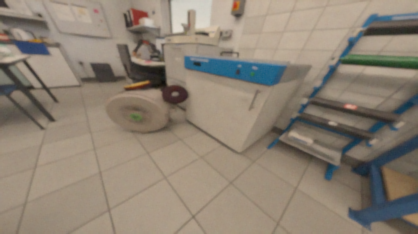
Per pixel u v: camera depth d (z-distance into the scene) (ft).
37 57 6.301
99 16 7.982
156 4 6.720
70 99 6.016
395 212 1.772
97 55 8.975
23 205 2.016
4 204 2.010
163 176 2.656
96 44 8.634
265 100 2.190
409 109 2.370
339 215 2.209
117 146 3.369
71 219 1.897
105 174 2.605
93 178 2.508
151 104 3.260
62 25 7.286
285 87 2.493
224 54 4.346
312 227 2.017
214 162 3.099
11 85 3.697
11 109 4.764
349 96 2.870
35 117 4.377
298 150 3.742
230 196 2.373
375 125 2.673
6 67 3.074
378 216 1.927
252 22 3.726
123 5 8.411
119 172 2.669
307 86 3.359
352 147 3.070
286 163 3.235
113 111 3.410
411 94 2.296
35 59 6.296
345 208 2.320
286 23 3.178
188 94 3.911
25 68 6.257
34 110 4.817
